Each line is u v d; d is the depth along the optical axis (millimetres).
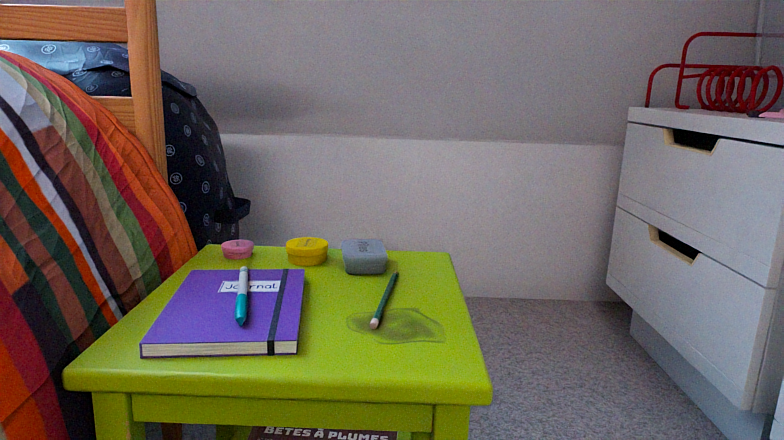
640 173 1198
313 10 1251
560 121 1489
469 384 427
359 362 454
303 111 1491
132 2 694
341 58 1351
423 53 1332
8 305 407
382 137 1514
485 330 1364
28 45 874
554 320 1435
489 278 1565
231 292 558
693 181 987
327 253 738
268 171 1502
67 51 892
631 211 1237
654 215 1129
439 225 1530
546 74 1369
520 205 1512
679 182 1035
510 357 1232
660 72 1353
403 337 500
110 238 573
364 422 459
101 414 454
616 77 1369
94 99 730
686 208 1008
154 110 733
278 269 629
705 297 938
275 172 1503
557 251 1542
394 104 1461
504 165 1486
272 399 456
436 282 642
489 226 1528
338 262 703
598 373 1174
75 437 449
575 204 1508
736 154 867
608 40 1287
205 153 983
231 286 573
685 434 974
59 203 509
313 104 1471
